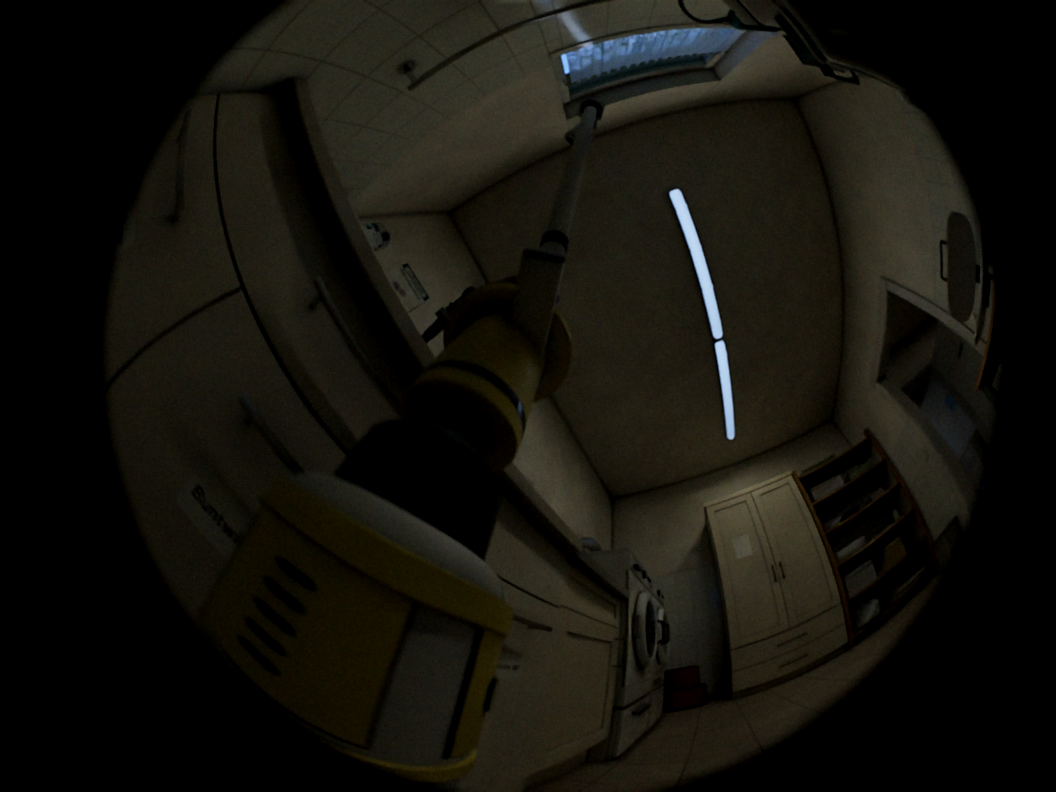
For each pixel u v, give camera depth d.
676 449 2.808
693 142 1.439
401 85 0.389
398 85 0.382
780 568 1.245
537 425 2.170
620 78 0.896
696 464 2.896
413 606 0.063
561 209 0.352
